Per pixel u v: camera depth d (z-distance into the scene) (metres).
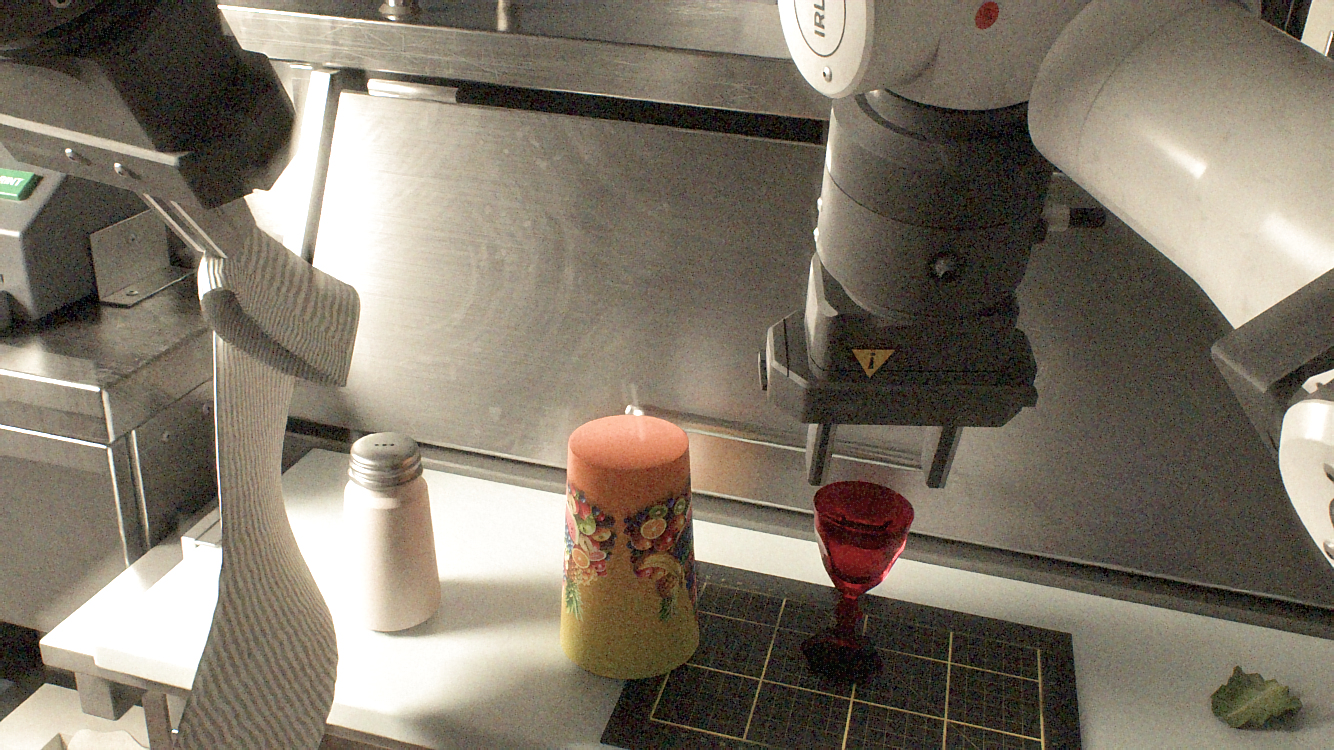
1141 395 0.748
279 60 0.890
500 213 0.844
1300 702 0.652
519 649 0.666
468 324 0.847
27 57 0.361
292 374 0.510
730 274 0.807
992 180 0.424
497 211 0.845
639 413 0.771
